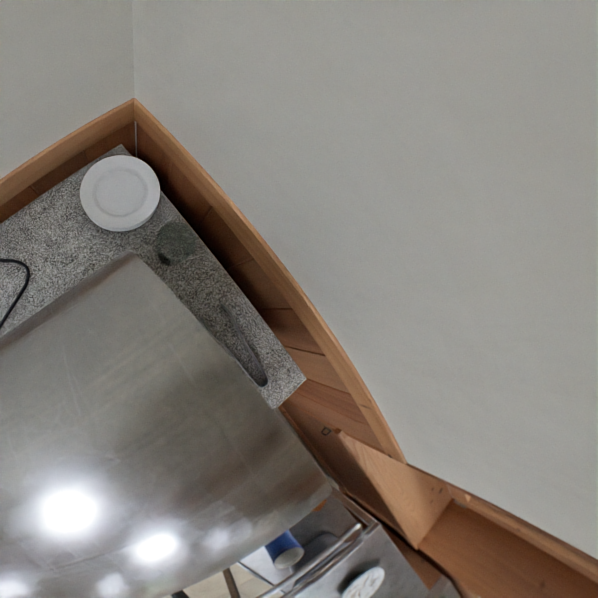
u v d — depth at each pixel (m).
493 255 0.097
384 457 0.481
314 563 0.249
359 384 0.361
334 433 0.603
